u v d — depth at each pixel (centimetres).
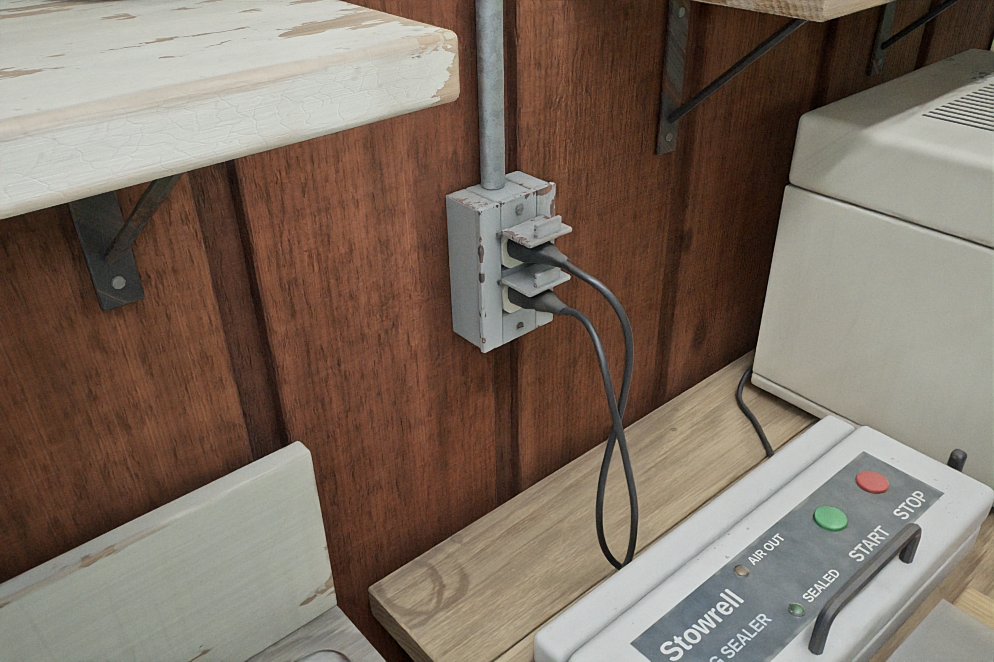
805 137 77.1
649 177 76.6
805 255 81.6
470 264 62.1
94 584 51.5
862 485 69.1
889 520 66.2
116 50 24.4
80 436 50.4
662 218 80.5
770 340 88.6
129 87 21.2
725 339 98.8
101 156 20.6
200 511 54.6
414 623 68.2
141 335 50.3
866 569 56.8
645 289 83.5
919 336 75.7
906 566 62.3
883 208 73.9
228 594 59.1
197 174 49.7
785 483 71.5
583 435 86.8
